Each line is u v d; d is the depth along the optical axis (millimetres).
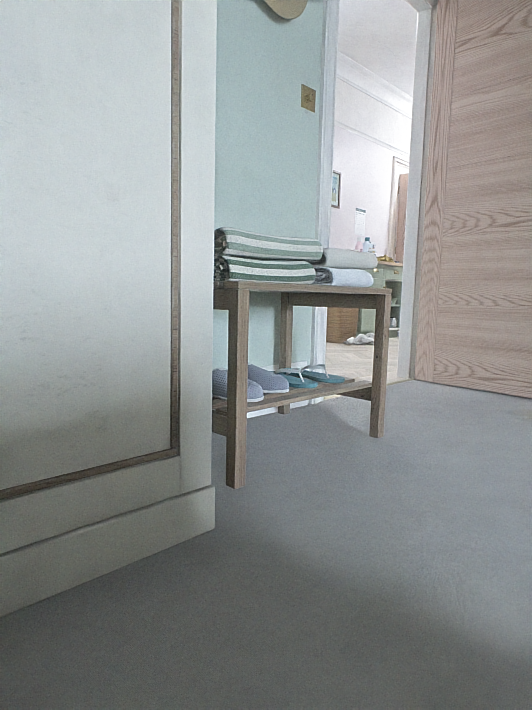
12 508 696
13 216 666
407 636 679
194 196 864
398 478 1275
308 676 603
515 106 2315
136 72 771
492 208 2423
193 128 848
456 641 672
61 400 739
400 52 4854
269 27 1763
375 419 1632
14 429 695
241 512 1054
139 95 779
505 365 2421
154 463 861
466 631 692
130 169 781
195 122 850
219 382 1331
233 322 1138
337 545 923
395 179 6066
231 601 747
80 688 577
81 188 728
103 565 805
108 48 735
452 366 2631
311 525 1002
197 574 817
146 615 710
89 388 769
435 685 594
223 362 1769
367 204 5741
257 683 591
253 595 763
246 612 722
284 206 1913
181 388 886
